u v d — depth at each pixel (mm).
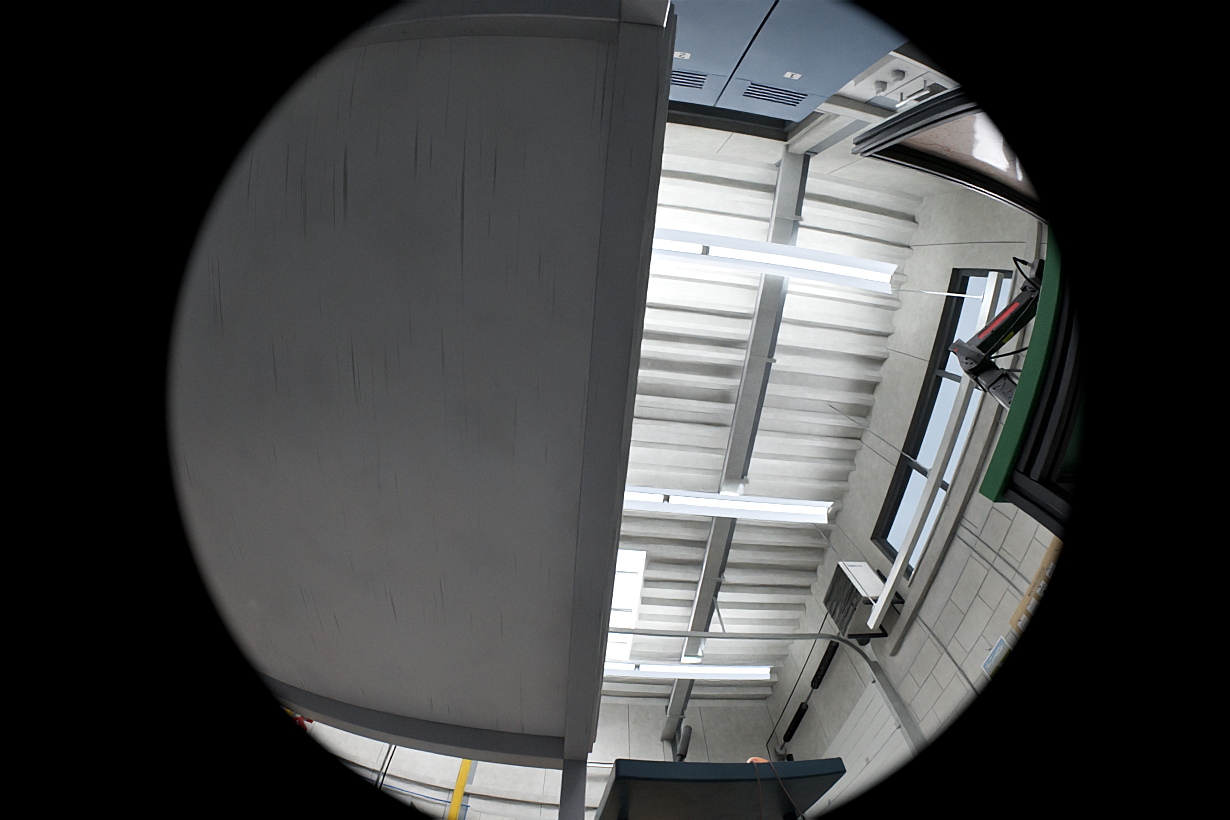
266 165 406
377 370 487
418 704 678
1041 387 436
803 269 2897
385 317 468
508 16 339
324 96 387
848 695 3573
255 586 595
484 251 448
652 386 3881
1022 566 2076
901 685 2916
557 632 618
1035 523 2044
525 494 542
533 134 412
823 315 3643
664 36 383
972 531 2556
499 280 458
